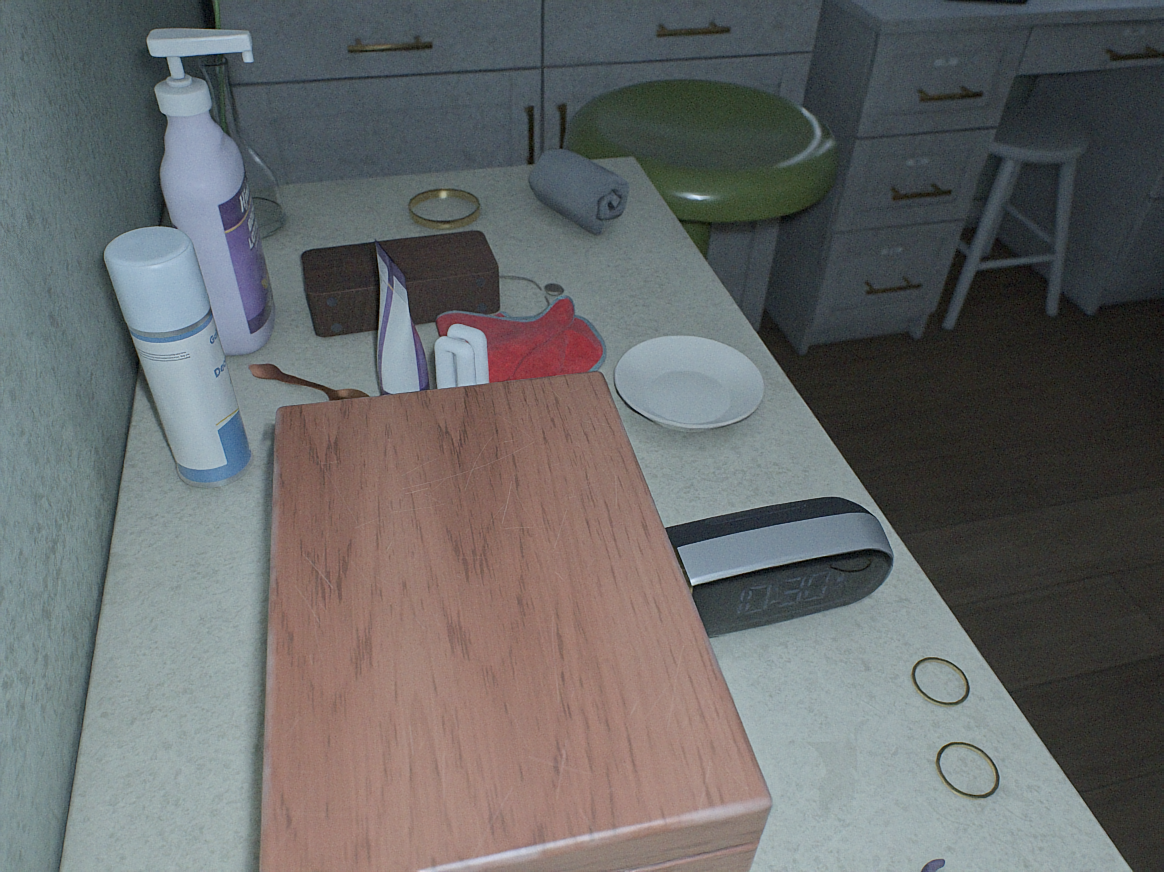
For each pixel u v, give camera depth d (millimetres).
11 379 449
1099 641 1596
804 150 1112
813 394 2092
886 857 429
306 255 736
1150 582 1703
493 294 742
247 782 445
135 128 815
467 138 1668
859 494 613
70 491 508
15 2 540
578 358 708
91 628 509
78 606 494
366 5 1473
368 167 1655
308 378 684
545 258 828
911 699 495
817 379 2135
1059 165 2411
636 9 1590
